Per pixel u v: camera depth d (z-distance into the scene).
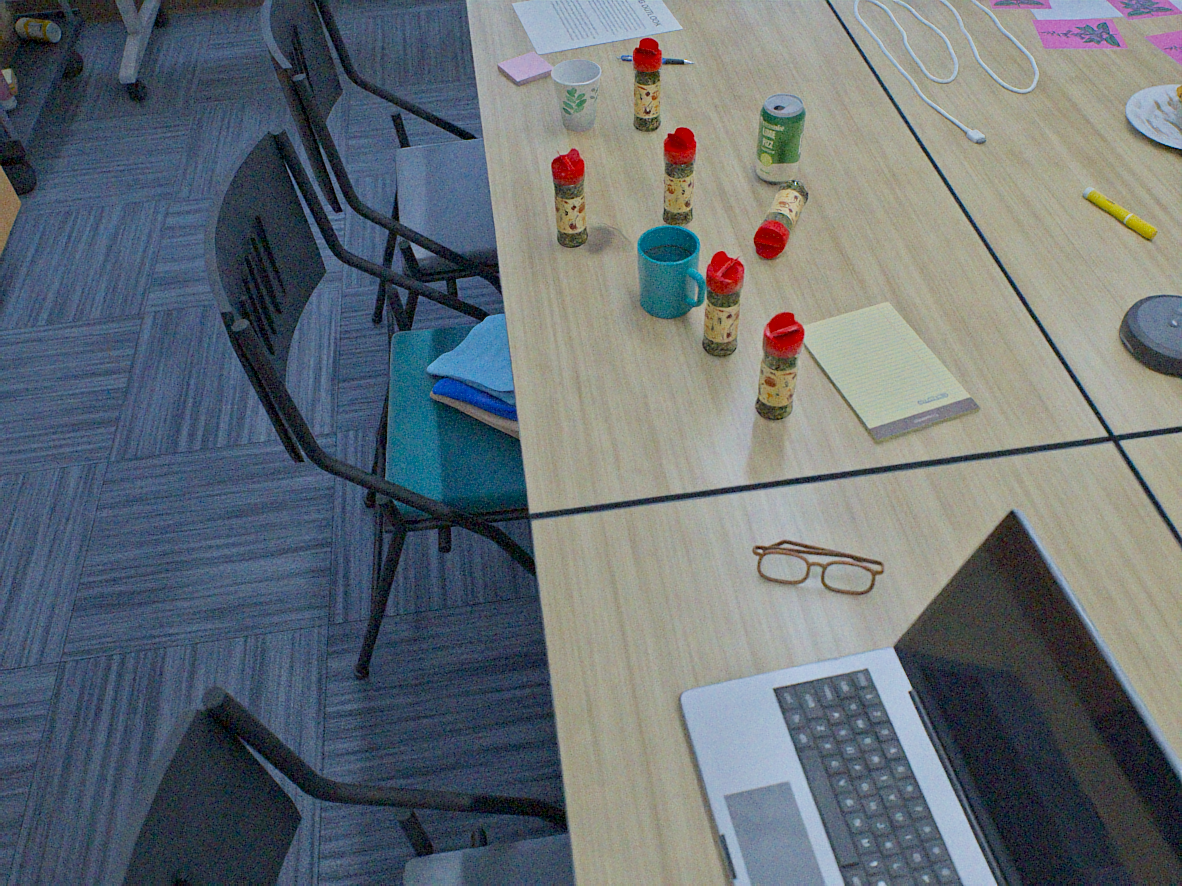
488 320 1.748
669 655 1.010
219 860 0.906
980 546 0.879
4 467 2.215
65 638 1.917
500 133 1.665
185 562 2.024
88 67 3.413
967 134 1.594
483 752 1.730
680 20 1.900
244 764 0.940
